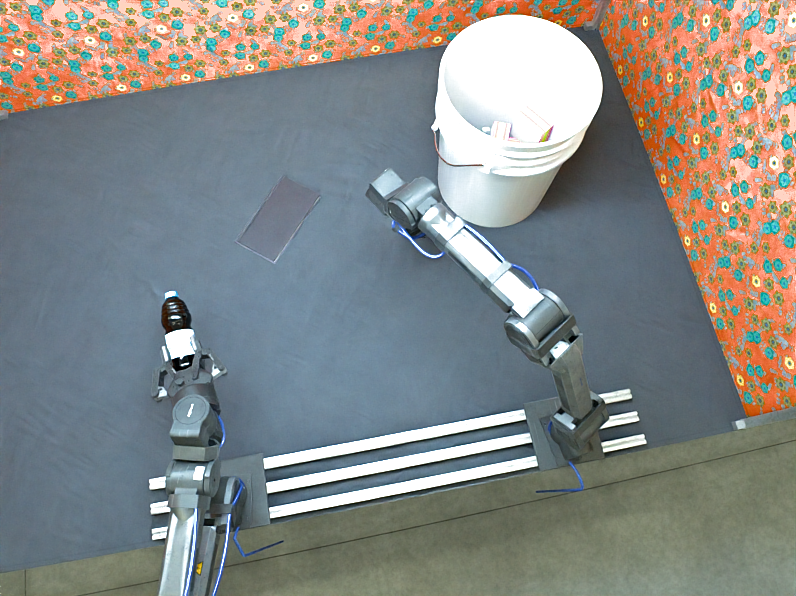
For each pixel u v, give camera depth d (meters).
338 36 1.445
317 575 1.909
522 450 1.189
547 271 1.323
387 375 1.241
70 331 1.271
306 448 1.189
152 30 1.318
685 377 1.241
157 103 1.477
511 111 1.350
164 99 1.481
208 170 1.410
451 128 1.089
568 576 1.910
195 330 1.273
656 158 1.394
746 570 1.915
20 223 1.360
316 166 1.414
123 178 1.402
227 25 1.347
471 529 1.960
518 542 1.946
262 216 1.349
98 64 1.379
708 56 1.134
